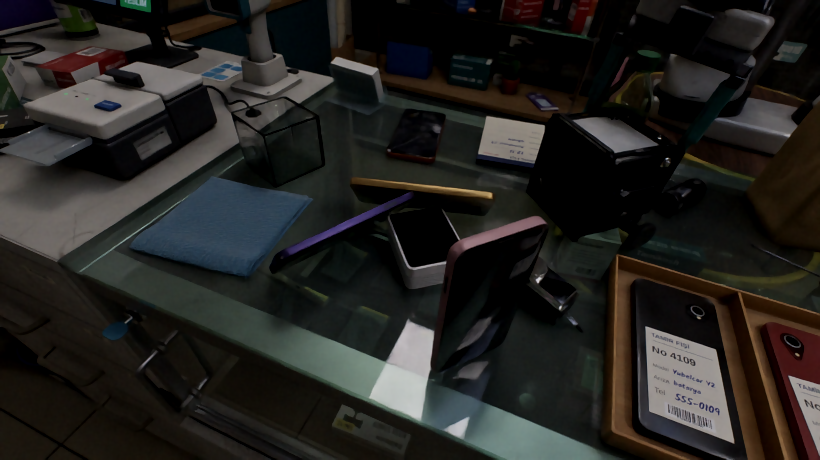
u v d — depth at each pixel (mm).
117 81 514
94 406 1181
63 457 1079
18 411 1157
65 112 449
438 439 307
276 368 344
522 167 559
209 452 715
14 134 506
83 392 1040
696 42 351
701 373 328
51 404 1178
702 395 314
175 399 609
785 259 440
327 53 1910
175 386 574
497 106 1840
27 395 1192
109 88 500
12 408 1162
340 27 2112
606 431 289
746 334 357
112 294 388
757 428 308
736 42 348
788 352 351
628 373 336
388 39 3934
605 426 294
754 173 701
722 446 286
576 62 3789
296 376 338
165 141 520
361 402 319
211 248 402
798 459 293
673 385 318
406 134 602
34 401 1181
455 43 3974
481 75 1917
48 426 1133
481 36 4211
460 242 227
